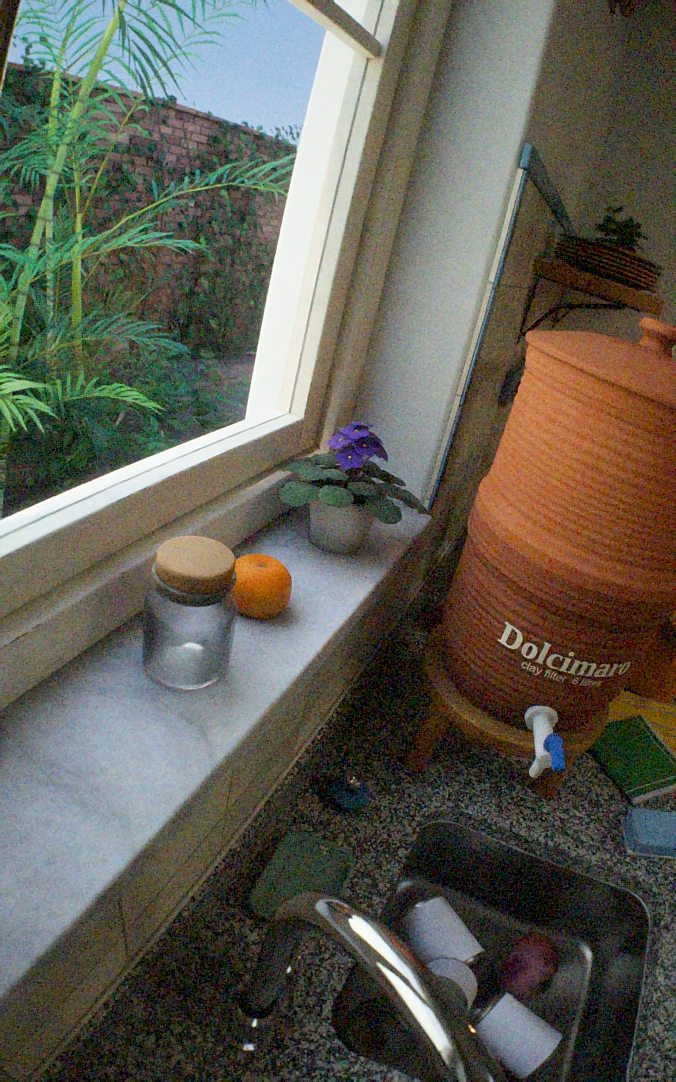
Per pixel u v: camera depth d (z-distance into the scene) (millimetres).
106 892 296
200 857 484
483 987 665
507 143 620
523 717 661
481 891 783
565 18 578
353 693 789
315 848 640
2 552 375
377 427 826
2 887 273
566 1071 544
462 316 725
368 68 554
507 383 1105
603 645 591
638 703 1000
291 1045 433
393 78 577
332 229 645
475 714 690
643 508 521
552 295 1440
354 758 787
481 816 734
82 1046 339
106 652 469
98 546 468
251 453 655
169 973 474
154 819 347
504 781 796
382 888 615
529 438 583
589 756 867
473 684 683
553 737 581
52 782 348
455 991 530
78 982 328
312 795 717
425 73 593
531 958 623
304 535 711
